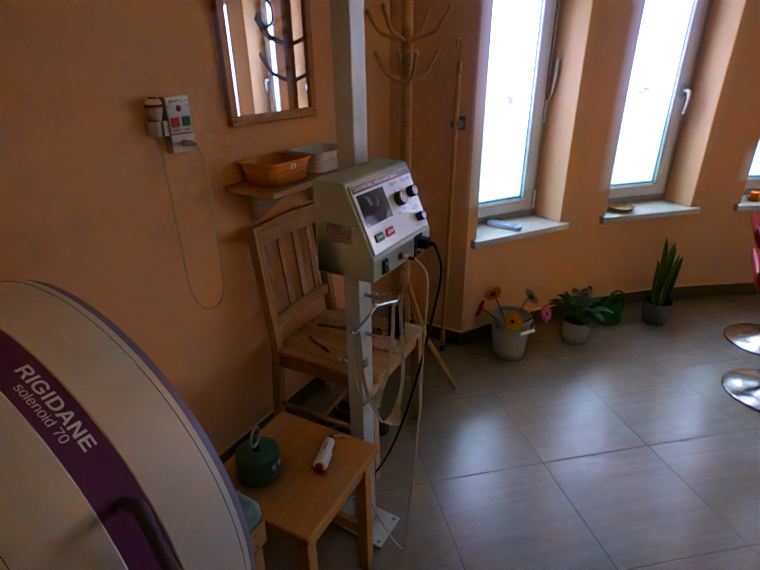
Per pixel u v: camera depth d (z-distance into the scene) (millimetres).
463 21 2140
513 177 2762
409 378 2119
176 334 1619
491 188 2719
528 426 2145
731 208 3031
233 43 1566
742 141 2866
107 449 673
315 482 1279
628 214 2873
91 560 619
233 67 1584
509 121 2613
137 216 1420
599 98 2551
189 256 1600
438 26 1806
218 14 1489
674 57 2804
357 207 1035
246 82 1640
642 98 2854
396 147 2516
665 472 1909
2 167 1125
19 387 665
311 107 1921
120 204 1370
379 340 1900
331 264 1114
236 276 1794
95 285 1357
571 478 1884
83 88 1234
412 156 2488
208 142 1575
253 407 2024
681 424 2151
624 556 1597
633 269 3086
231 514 775
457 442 2062
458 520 1720
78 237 1293
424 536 1665
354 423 1521
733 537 1660
